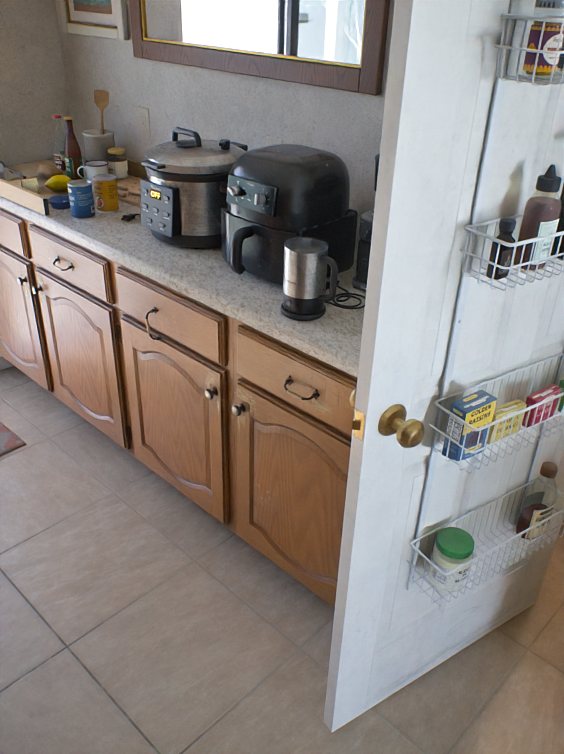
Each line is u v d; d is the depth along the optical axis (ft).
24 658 5.970
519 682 5.905
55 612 6.407
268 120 6.906
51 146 9.487
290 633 6.278
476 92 3.197
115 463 8.377
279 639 6.217
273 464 5.880
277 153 5.484
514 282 3.563
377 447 4.013
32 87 8.990
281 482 5.892
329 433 5.226
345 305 5.431
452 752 5.350
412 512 4.586
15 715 5.512
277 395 5.479
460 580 4.605
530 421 4.416
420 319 3.699
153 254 6.340
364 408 3.823
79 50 8.795
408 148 3.102
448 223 3.514
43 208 7.206
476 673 5.969
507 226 3.427
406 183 3.192
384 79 5.799
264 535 6.401
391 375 3.780
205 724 5.492
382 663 5.352
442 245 3.571
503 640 6.278
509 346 4.310
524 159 3.593
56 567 6.890
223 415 6.198
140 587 6.697
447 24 2.909
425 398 4.062
